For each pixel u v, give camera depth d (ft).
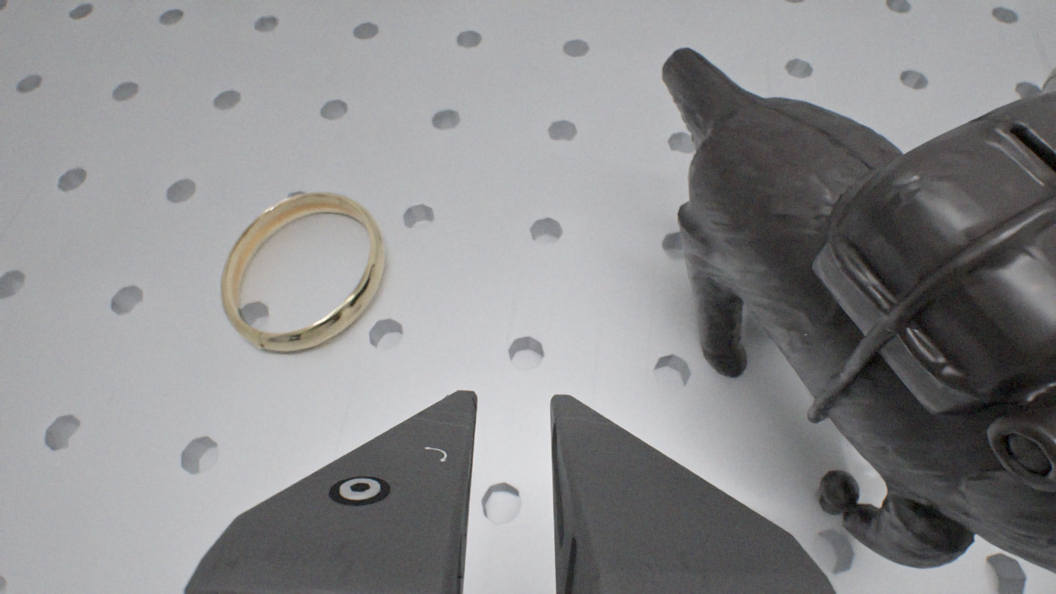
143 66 0.930
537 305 0.725
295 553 0.207
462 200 0.798
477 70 0.906
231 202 0.806
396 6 0.977
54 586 0.595
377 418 0.667
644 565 0.212
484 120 0.860
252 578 0.195
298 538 0.216
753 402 0.665
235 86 0.904
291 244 0.773
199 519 0.622
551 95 0.879
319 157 0.837
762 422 0.655
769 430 0.651
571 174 0.813
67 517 0.625
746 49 0.914
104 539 0.614
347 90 0.894
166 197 0.812
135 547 0.610
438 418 0.339
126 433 0.665
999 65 0.890
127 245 0.779
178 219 0.795
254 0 0.994
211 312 0.731
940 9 0.948
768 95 0.870
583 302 0.726
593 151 0.830
